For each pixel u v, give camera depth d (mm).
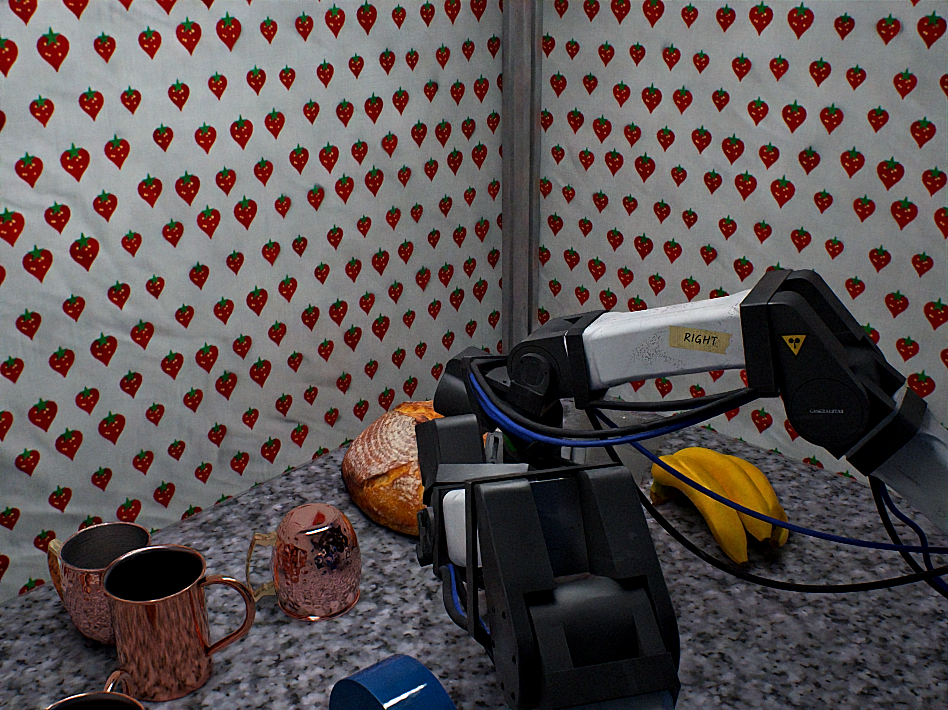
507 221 1553
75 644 1054
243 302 1247
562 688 542
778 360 826
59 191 1044
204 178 1164
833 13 1189
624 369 915
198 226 1174
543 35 1462
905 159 1183
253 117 1191
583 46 1423
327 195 1300
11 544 1103
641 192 1430
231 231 1208
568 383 937
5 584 1110
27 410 1078
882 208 1216
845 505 1290
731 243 1361
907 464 827
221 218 1194
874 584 901
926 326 1222
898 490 840
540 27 1454
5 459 1074
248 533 1239
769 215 1313
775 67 1252
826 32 1200
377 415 1468
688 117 1349
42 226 1041
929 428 827
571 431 854
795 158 1269
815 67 1220
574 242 1532
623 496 611
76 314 1092
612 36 1389
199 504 1275
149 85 1087
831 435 827
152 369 1177
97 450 1151
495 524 590
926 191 1177
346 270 1356
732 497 1178
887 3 1147
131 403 1168
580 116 1460
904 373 1256
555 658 552
